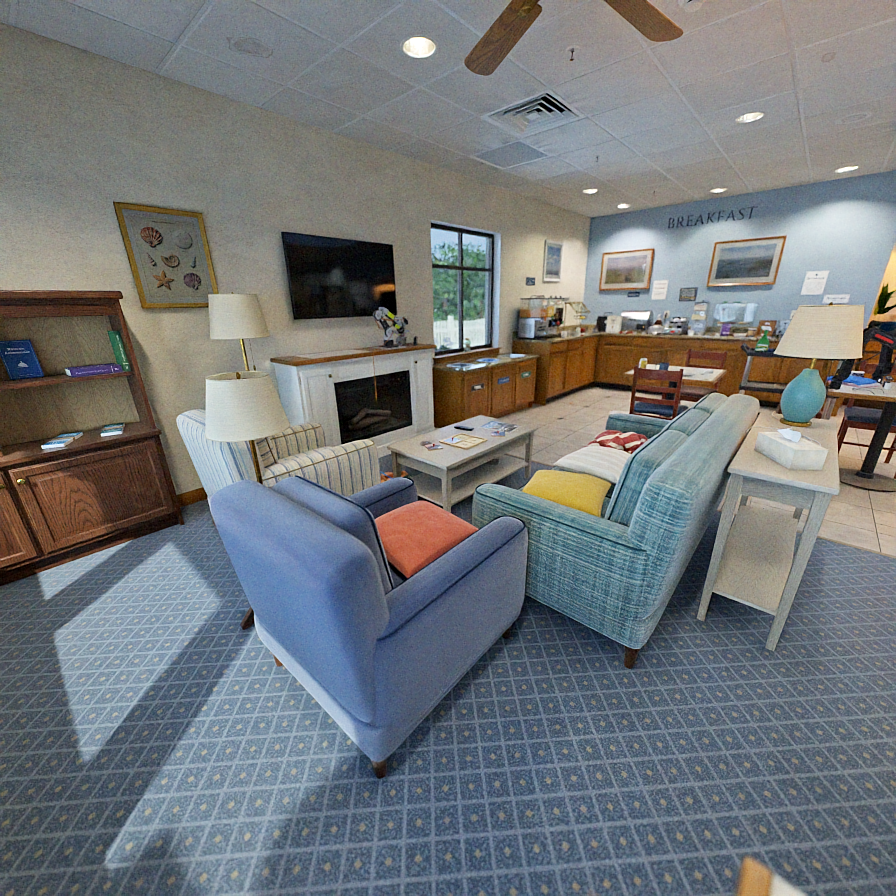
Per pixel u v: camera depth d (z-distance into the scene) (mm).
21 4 1834
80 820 1173
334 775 1273
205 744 1371
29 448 2208
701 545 2424
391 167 3727
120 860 1086
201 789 1243
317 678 1244
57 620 1935
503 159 3965
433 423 4420
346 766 1297
